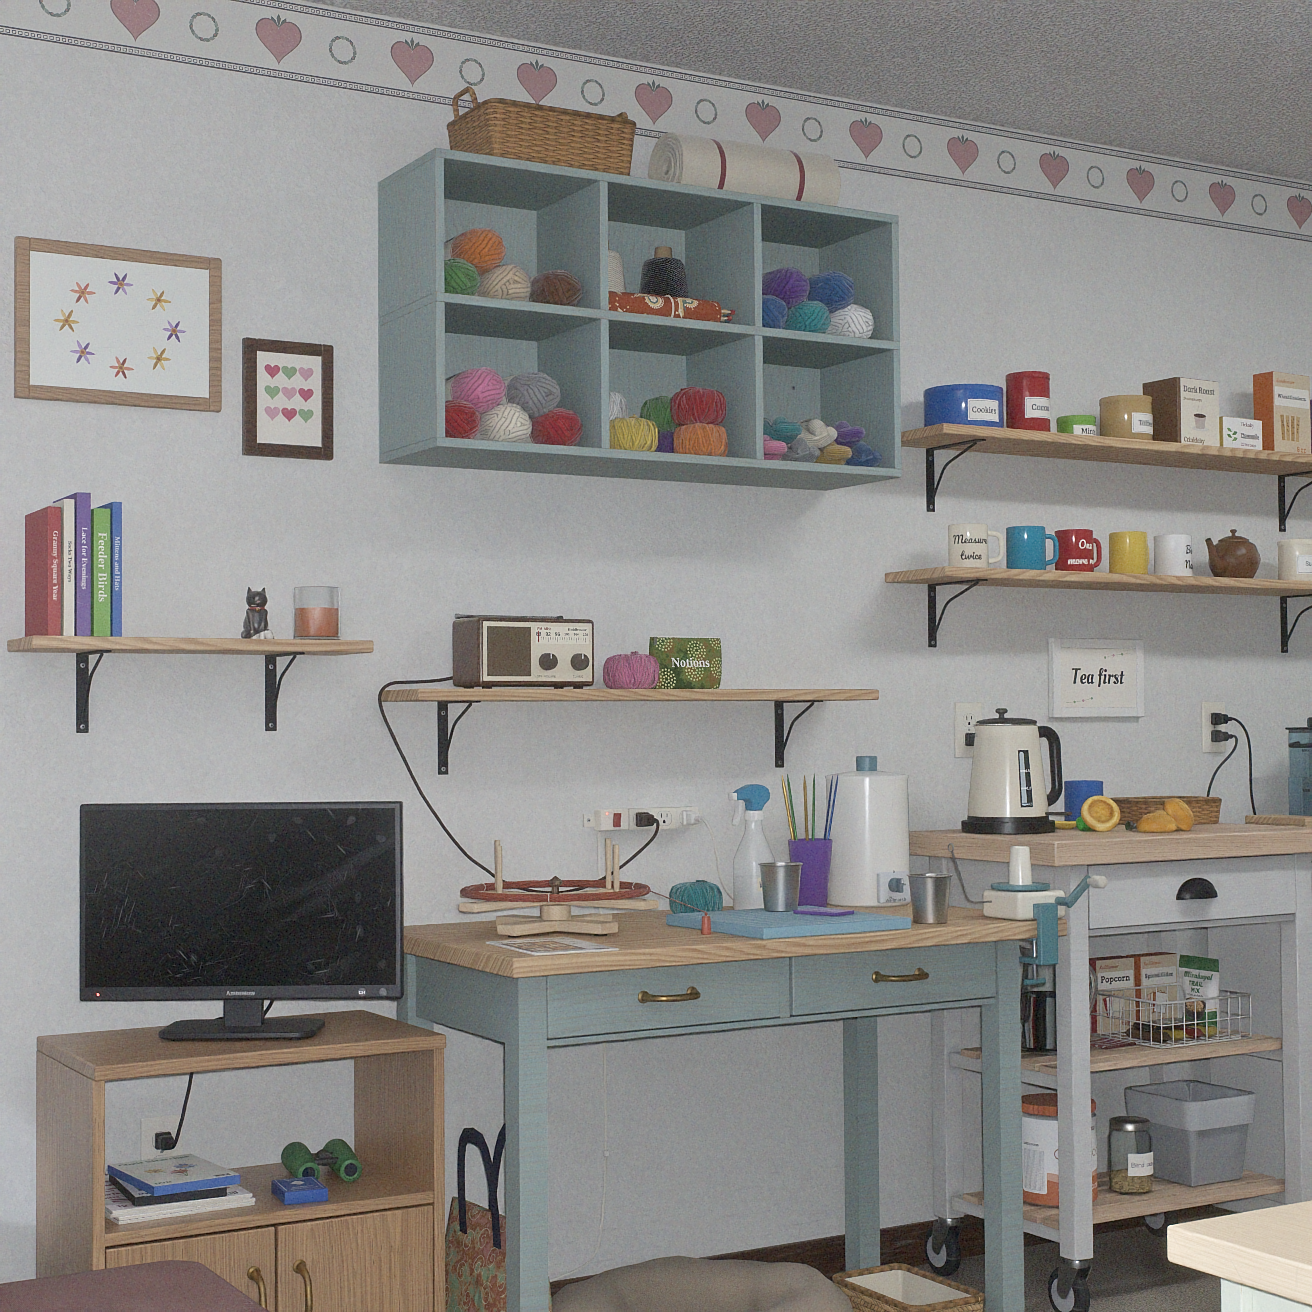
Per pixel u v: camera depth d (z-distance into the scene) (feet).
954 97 13.631
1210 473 15.210
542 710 12.352
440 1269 10.378
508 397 11.699
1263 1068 14.294
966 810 13.955
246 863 10.423
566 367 12.061
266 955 10.409
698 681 12.521
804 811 12.370
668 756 12.785
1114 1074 14.549
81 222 11.046
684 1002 10.780
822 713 13.382
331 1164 10.654
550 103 12.508
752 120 13.250
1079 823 13.264
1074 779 14.449
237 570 11.422
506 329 12.000
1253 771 15.335
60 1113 10.029
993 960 11.829
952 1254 13.210
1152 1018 13.898
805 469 12.380
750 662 13.113
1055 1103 12.787
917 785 13.753
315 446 11.623
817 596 13.392
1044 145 14.492
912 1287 12.290
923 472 13.863
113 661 11.057
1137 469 14.844
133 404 11.104
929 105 13.803
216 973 10.405
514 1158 10.310
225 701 11.363
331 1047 10.089
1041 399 13.786
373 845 10.429
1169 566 14.382
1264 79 13.305
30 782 10.815
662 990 10.715
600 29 12.243
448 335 12.100
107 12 11.150
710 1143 12.849
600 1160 12.453
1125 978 13.789
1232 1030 14.547
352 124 11.854
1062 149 14.575
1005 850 12.468
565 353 12.074
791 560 13.298
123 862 10.421
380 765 11.814
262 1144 11.389
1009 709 14.173
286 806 10.436
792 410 13.319
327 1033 10.466
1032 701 14.279
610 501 12.635
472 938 10.966
